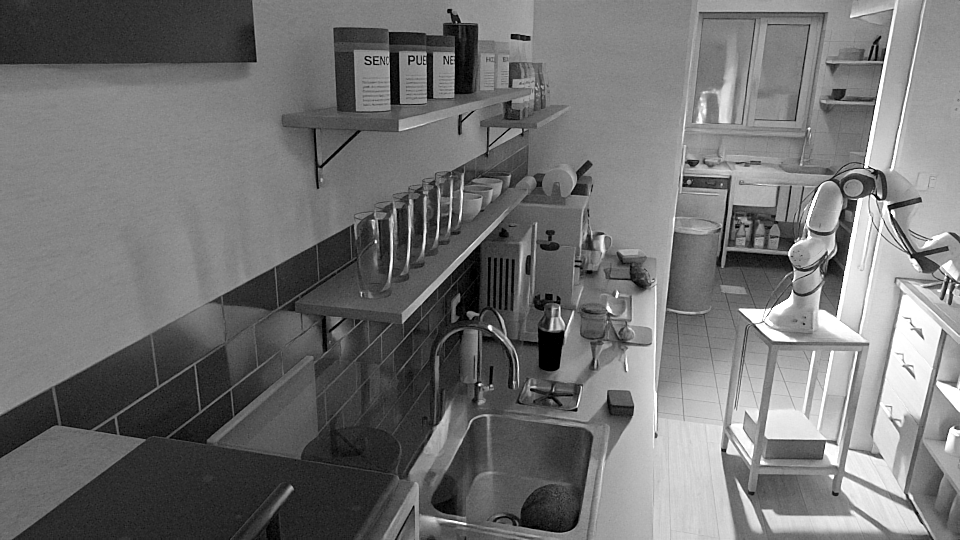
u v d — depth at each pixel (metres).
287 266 1.183
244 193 1.037
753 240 6.512
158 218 0.859
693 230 5.032
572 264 2.603
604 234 3.372
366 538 0.505
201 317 0.962
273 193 1.118
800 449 3.067
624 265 3.280
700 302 5.210
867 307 3.246
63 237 0.722
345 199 1.387
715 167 6.314
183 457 0.578
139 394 0.854
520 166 3.238
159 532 0.488
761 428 2.969
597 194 3.396
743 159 6.647
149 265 0.851
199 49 0.885
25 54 0.644
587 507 1.510
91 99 0.742
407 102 1.328
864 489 3.130
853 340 2.872
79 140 0.731
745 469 3.264
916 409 2.890
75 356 0.751
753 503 3.016
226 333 1.024
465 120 2.220
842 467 3.031
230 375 1.044
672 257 5.171
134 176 0.813
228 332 1.029
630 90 3.221
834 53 6.244
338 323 1.339
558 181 2.583
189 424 0.957
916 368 2.926
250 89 1.029
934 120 2.963
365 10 1.402
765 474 3.228
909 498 3.055
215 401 1.012
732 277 6.133
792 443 3.057
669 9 3.084
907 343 3.046
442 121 1.979
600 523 1.462
